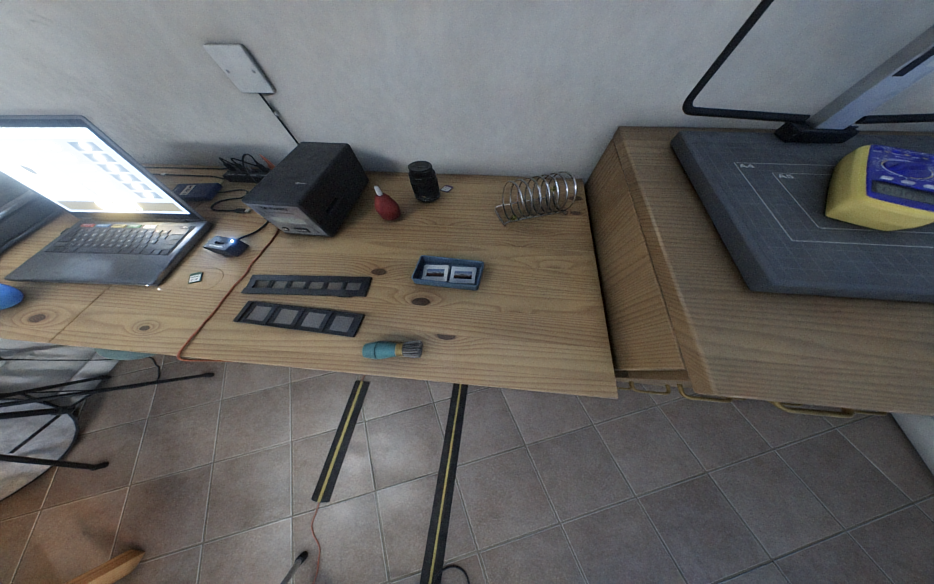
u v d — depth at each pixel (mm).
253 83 450
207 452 912
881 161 283
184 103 510
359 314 410
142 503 838
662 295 299
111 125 579
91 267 468
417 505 817
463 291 436
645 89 412
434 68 410
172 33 396
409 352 347
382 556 755
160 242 496
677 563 731
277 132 557
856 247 263
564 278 445
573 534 770
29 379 896
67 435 921
